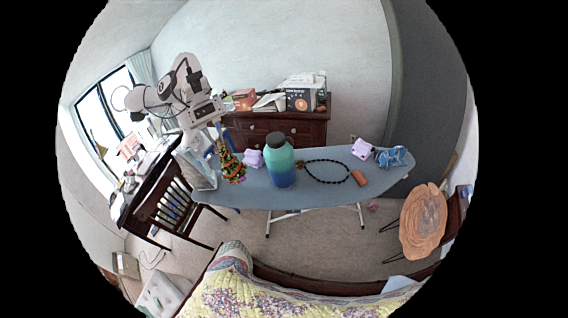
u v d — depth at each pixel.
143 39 1.070
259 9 0.807
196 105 0.334
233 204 0.573
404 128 0.619
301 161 0.695
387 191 0.906
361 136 1.233
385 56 0.640
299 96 0.821
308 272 0.695
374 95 0.913
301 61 1.044
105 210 0.679
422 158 0.585
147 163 1.019
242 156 0.825
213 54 1.313
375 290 0.190
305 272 0.701
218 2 0.810
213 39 1.169
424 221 0.298
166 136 1.438
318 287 0.366
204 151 0.851
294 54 1.024
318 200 0.507
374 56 0.700
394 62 0.524
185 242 1.025
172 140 1.293
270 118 1.021
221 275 0.331
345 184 0.527
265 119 1.059
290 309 0.178
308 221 1.085
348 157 0.638
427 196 0.401
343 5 0.527
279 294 0.277
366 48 0.696
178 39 1.279
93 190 0.549
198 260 0.862
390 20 0.334
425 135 0.513
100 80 0.817
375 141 1.174
